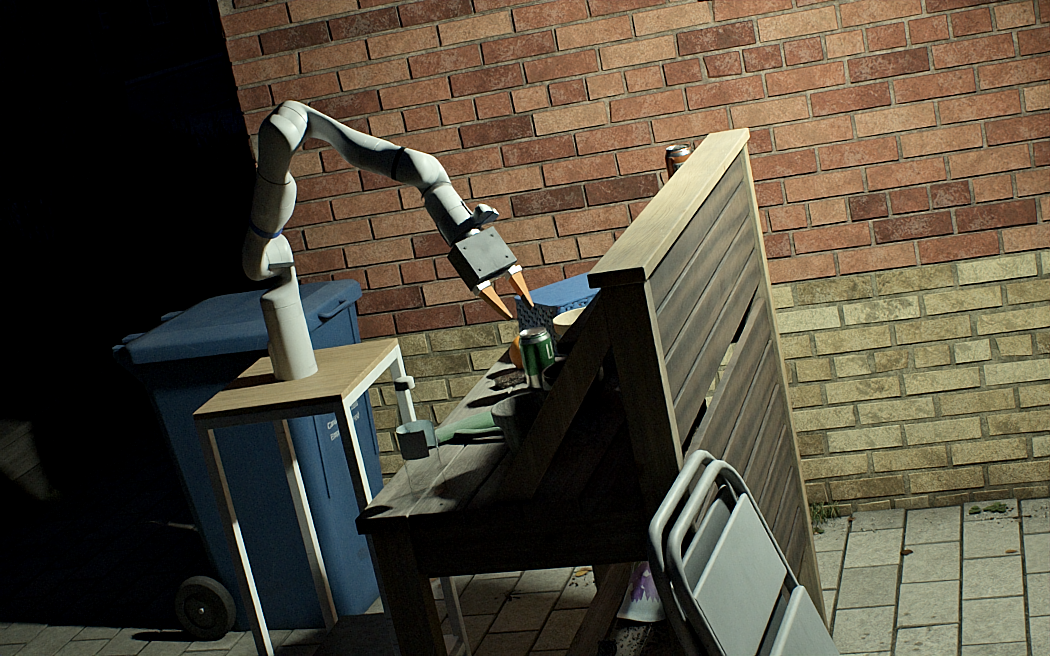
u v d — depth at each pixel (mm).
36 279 8137
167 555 5401
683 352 2689
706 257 2988
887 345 4367
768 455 3376
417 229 4651
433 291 4696
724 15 4224
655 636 3433
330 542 4422
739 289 3286
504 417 2707
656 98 4342
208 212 9642
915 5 4080
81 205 9225
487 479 2746
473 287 3054
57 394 6630
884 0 4098
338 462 4466
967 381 4334
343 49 4548
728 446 2986
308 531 3947
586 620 3585
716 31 4242
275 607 4552
